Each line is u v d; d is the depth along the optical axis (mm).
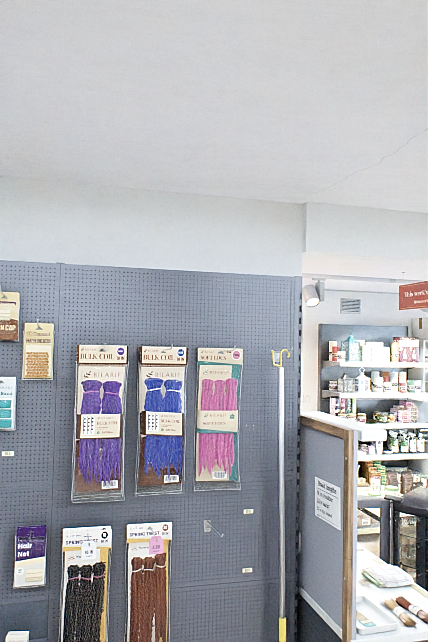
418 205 2339
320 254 2371
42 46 1138
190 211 2226
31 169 1961
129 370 2073
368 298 5996
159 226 2191
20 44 1132
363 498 3069
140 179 2053
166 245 2195
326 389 5702
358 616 2034
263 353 2213
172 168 1915
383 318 6033
